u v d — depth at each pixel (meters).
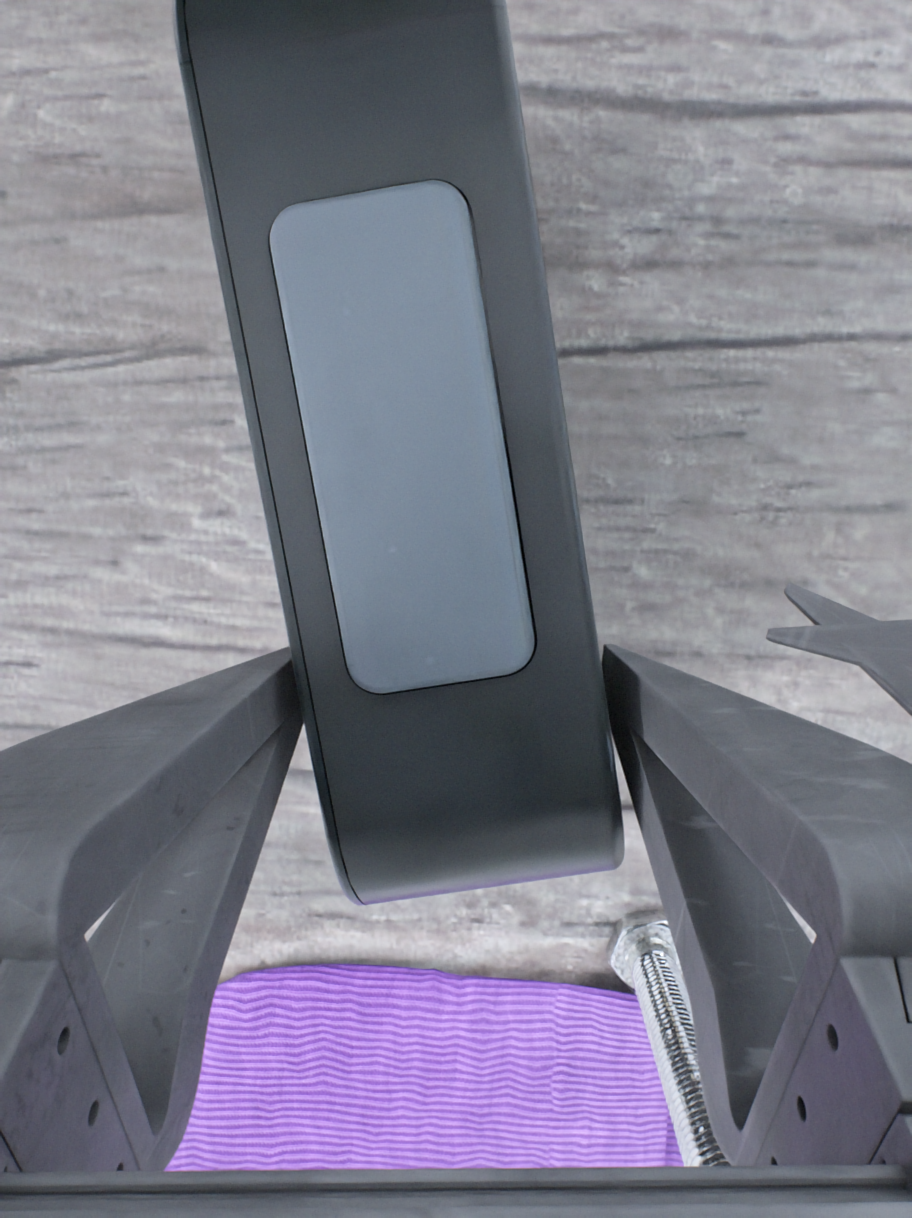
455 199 0.110
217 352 0.196
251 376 0.115
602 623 0.203
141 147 0.191
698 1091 0.153
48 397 0.199
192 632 0.205
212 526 0.202
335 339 0.112
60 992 0.069
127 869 0.080
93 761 0.087
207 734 0.098
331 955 0.215
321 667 0.120
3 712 0.209
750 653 0.203
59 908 0.068
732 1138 0.096
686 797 0.121
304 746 0.208
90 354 0.197
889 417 0.195
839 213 0.190
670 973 0.191
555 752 0.121
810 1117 0.076
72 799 0.078
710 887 0.110
